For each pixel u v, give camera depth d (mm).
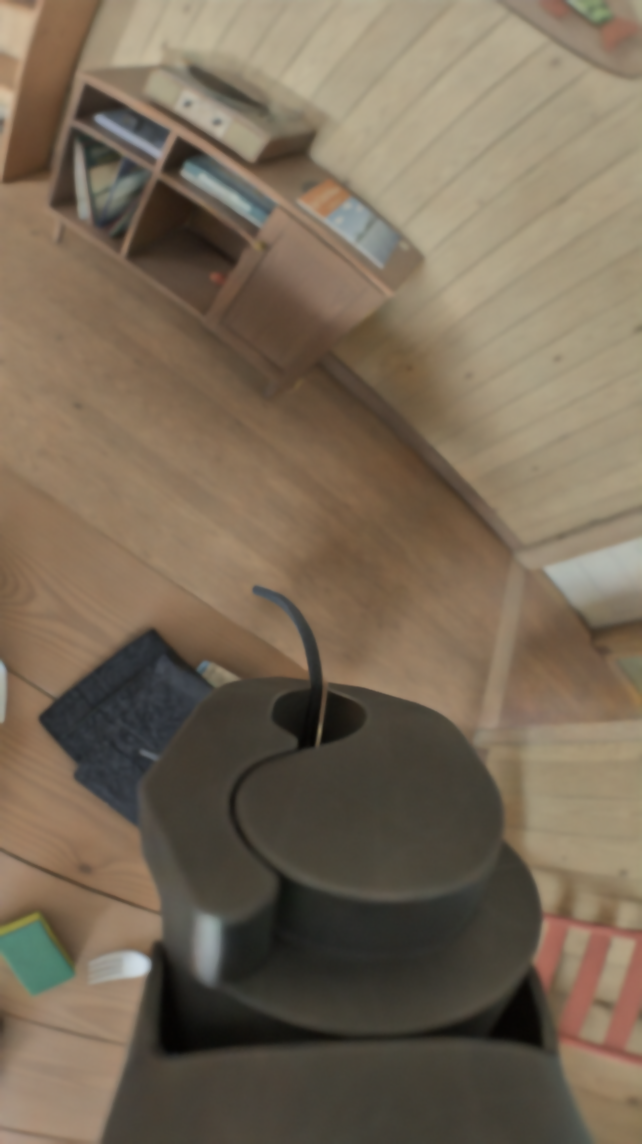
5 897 334
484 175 1013
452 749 92
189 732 84
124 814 407
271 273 1162
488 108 823
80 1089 285
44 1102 255
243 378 1621
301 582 1559
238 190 1040
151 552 1277
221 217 1048
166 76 700
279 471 1616
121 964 371
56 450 1164
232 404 1564
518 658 2225
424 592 1908
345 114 965
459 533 2160
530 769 1588
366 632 1673
